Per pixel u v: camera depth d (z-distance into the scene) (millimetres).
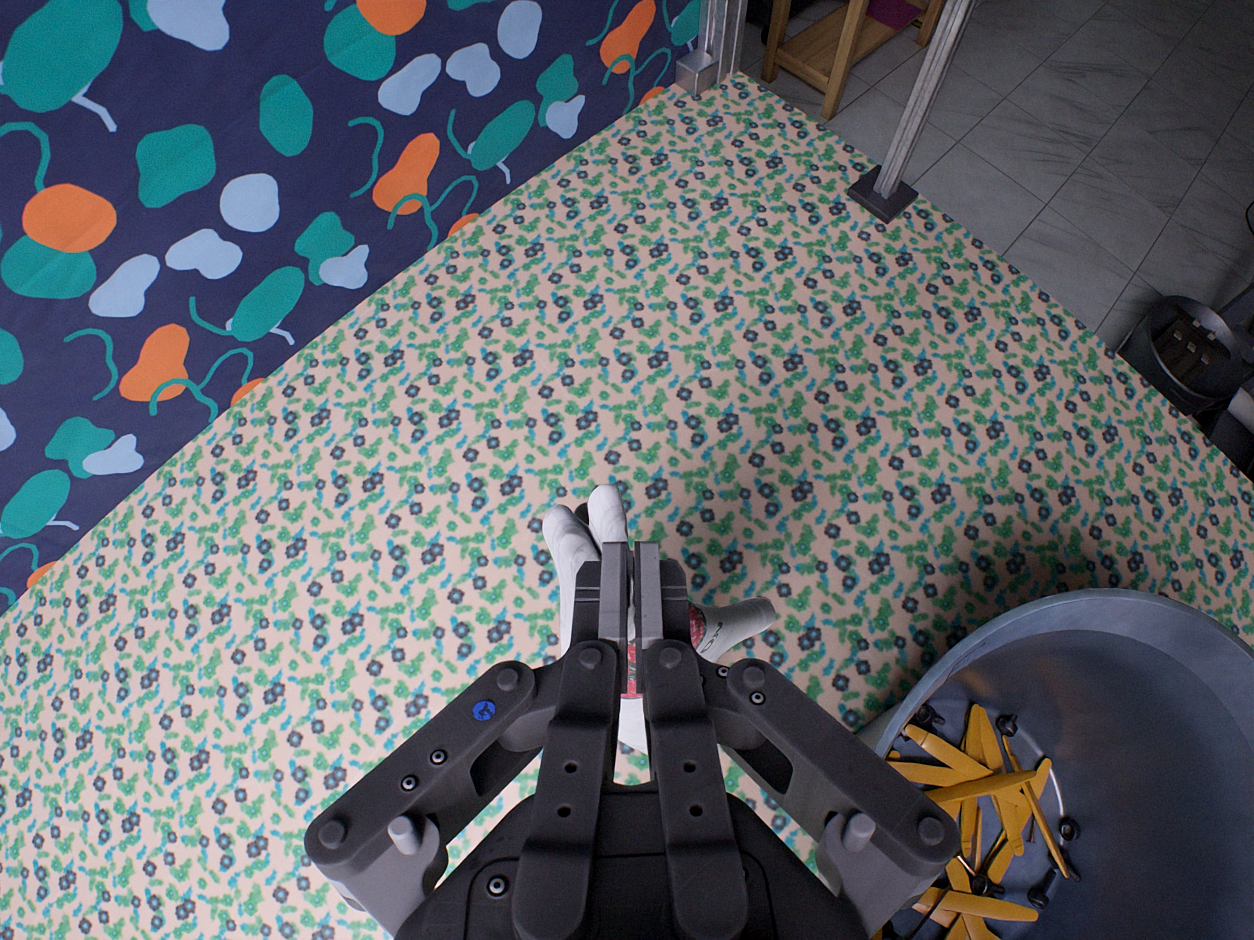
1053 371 645
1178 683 364
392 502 617
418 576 593
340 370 667
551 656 566
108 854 509
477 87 595
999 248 1609
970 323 666
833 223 713
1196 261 1595
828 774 125
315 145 519
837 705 545
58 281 429
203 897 498
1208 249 1611
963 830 491
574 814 116
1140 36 1942
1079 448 615
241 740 545
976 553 584
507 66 600
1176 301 1269
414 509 614
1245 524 581
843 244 703
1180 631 339
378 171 587
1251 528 579
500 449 632
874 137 1745
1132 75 1863
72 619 584
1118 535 584
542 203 732
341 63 480
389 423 645
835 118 1771
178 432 625
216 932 488
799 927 103
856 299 678
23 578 582
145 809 524
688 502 609
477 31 546
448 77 563
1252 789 331
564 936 96
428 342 675
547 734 130
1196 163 1726
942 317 669
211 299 550
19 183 362
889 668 553
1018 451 616
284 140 494
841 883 114
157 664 569
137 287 486
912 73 1840
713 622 280
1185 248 1611
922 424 629
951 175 1695
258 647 574
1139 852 411
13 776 531
